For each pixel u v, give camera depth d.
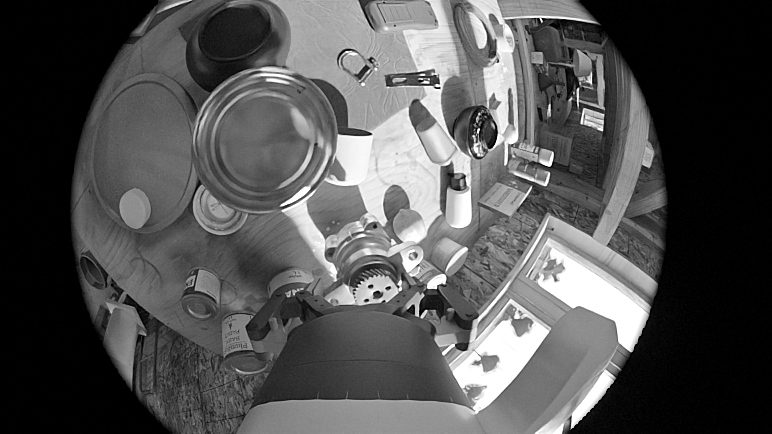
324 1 0.197
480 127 0.394
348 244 0.209
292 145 0.119
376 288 0.162
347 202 0.396
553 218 0.740
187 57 0.107
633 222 0.354
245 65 0.148
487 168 0.639
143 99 0.113
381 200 0.439
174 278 0.248
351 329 0.056
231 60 0.129
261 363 0.294
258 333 0.085
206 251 0.276
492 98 0.511
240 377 0.586
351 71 0.287
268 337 0.090
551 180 0.848
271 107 0.102
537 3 0.214
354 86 0.302
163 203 0.190
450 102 0.427
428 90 0.381
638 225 0.320
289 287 0.336
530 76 0.576
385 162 0.404
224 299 0.326
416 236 0.442
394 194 0.452
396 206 0.470
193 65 0.116
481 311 0.585
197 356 0.689
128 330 0.137
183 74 0.150
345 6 0.217
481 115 0.386
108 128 0.082
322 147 0.130
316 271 0.426
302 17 0.199
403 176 0.444
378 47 0.285
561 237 0.726
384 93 0.335
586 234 0.565
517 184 0.671
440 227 0.610
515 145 0.659
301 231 0.368
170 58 0.121
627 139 0.219
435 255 0.620
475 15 0.332
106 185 0.107
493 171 0.675
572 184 0.751
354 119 0.329
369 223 0.219
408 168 0.442
